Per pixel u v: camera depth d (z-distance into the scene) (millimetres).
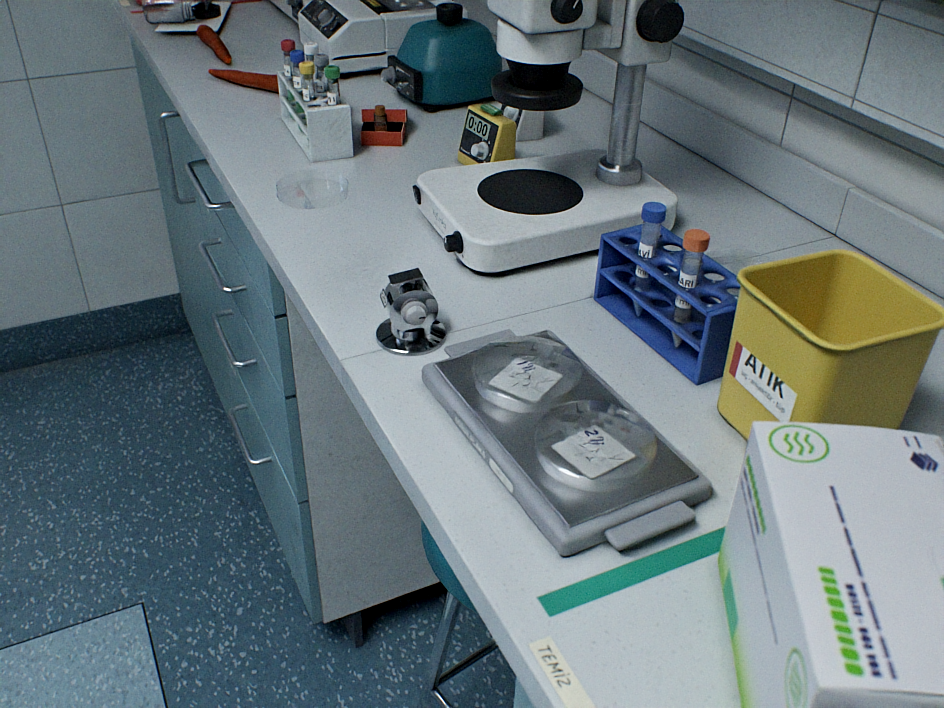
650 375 811
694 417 763
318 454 1339
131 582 1743
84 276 2247
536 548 638
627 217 976
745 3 1037
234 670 1588
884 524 485
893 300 696
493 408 731
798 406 660
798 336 642
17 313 2222
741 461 719
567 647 571
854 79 925
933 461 530
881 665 413
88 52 1981
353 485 1406
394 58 1355
